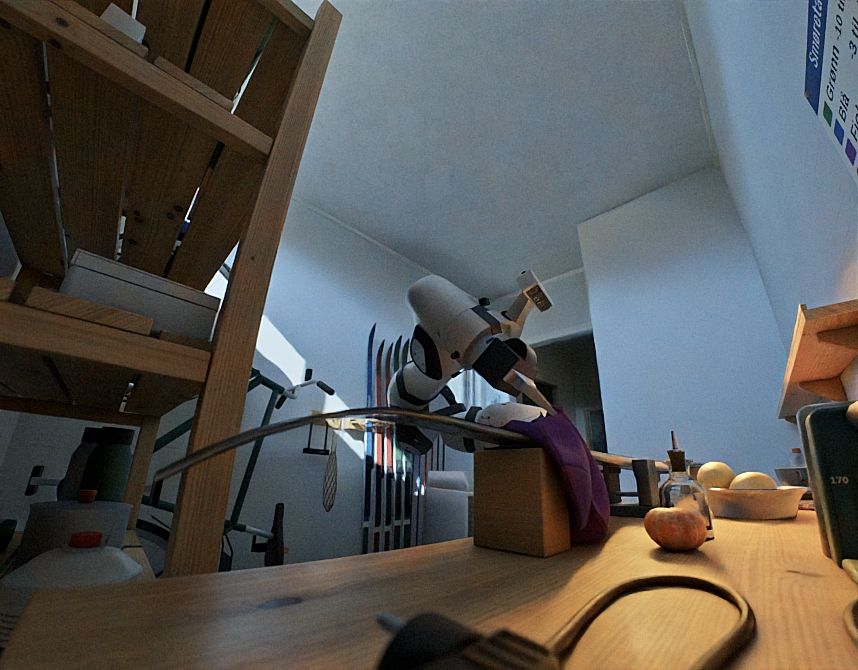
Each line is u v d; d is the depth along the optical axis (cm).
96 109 37.9
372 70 144.4
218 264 71.5
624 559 30.7
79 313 25.9
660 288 187.9
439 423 29.7
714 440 152.9
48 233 60.3
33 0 26.4
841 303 43.9
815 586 20.9
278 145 42.9
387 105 160.2
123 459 59.3
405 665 8.2
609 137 171.6
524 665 7.6
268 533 136.0
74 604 15.5
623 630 16.2
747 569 25.7
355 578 24.3
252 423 172.8
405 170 198.6
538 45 132.8
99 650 12.0
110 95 36.4
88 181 48.6
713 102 128.6
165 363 29.8
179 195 52.2
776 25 48.8
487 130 172.1
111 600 16.6
